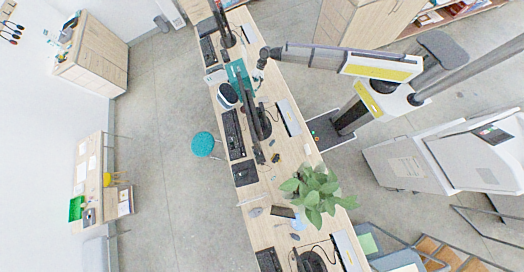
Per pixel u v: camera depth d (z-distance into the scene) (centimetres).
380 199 154.0
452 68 50.6
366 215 152.7
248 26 130.8
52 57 191.0
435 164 90.9
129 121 252.3
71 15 217.6
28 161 141.0
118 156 236.6
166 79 261.5
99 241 156.7
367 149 154.8
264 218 86.5
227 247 170.0
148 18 277.7
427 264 113.3
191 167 205.7
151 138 232.5
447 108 163.5
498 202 123.2
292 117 99.8
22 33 163.3
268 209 87.5
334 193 65.6
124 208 194.2
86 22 217.4
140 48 304.9
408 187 115.7
